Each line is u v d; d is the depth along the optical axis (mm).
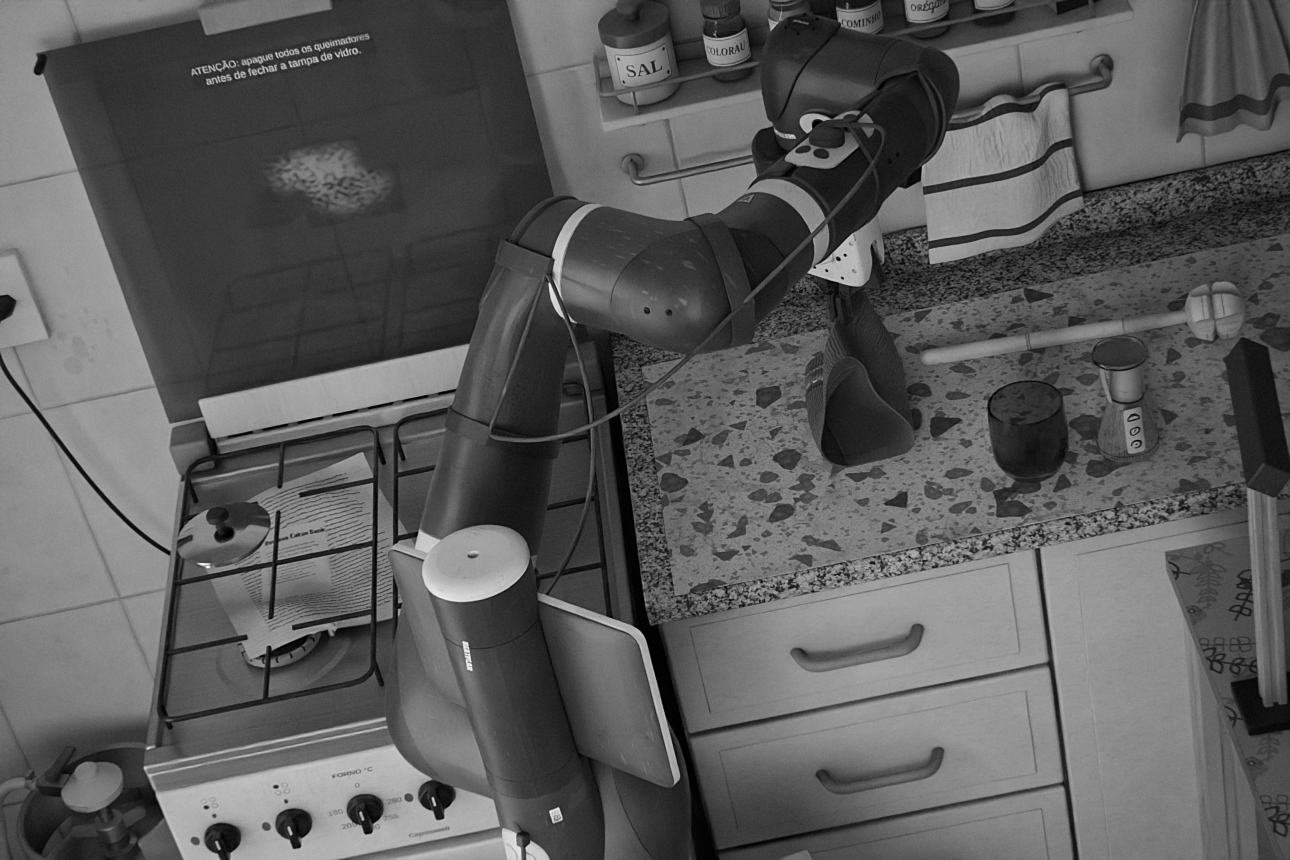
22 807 3004
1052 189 2756
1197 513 2448
